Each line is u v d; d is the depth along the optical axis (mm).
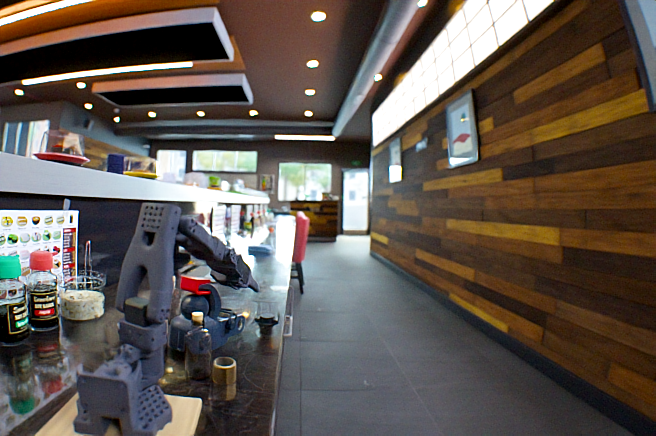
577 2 991
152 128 7582
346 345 1822
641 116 734
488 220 1929
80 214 667
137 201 958
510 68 1648
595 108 982
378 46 2933
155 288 306
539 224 1385
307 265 4553
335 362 1595
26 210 494
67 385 295
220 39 3010
